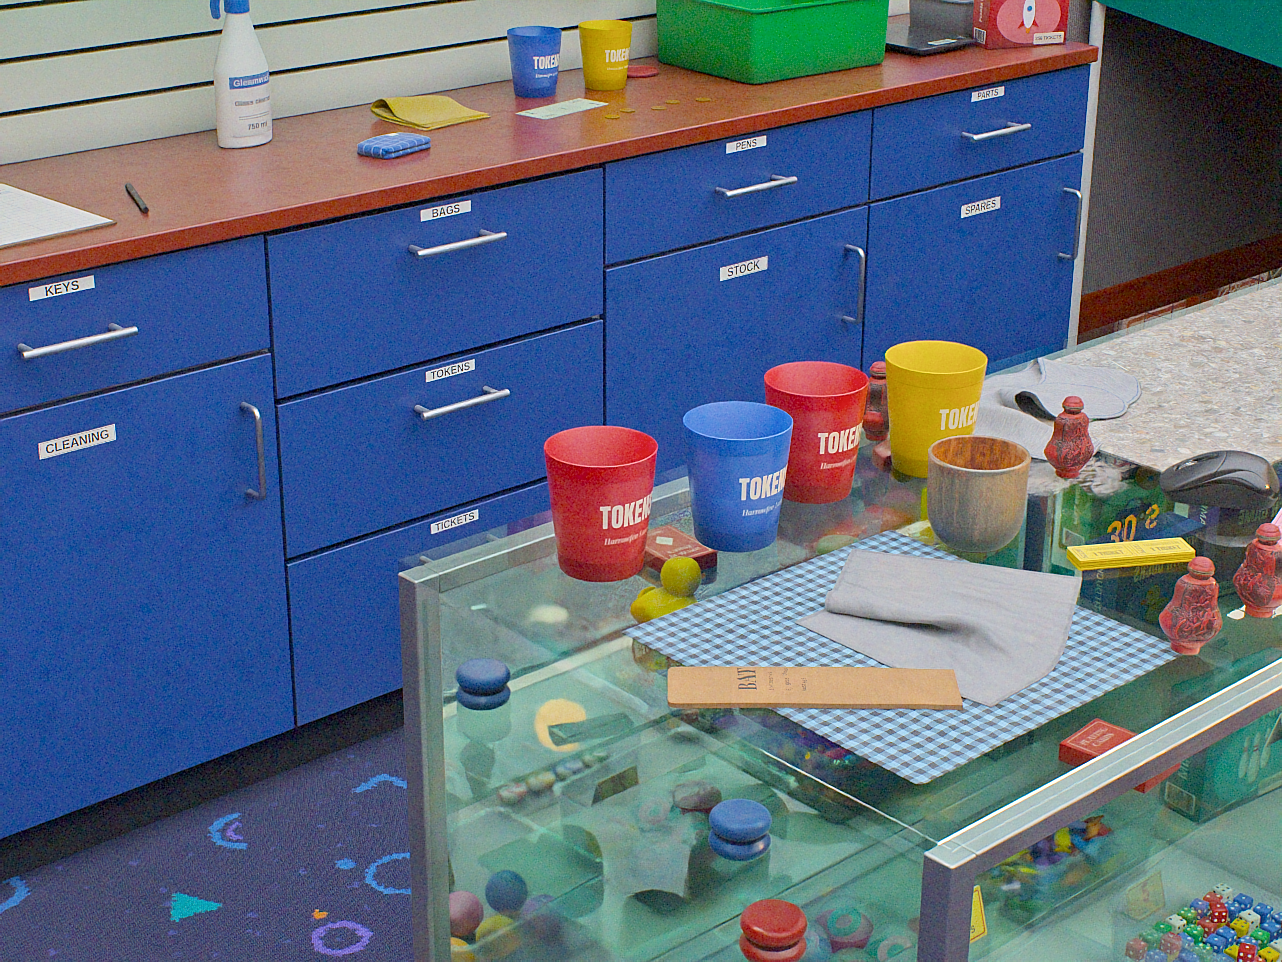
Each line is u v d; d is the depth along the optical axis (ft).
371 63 11.432
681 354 11.499
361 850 10.047
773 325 11.927
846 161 11.949
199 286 9.350
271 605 10.117
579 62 12.403
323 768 10.759
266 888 9.743
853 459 6.173
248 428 9.737
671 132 10.937
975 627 5.296
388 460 10.348
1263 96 17.651
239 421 9.692
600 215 10.820
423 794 6.004
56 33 10.172
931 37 13.064
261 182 9.892
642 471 5.560
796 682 5.098
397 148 10.337
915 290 12.680
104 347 9.119
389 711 11.084
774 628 5.405
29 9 10.046
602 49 11.726
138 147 10.531
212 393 9.551
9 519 9.044
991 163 12.825
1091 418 6.787
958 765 4.764
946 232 12.720
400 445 10.371
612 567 5.644
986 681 5.132
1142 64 16.385
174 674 9.852
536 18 12.097
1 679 9.241
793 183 11.515
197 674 9.941
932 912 4.532
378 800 10.472
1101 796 4.780
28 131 10.219
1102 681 5.141
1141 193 16.869
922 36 13.094
